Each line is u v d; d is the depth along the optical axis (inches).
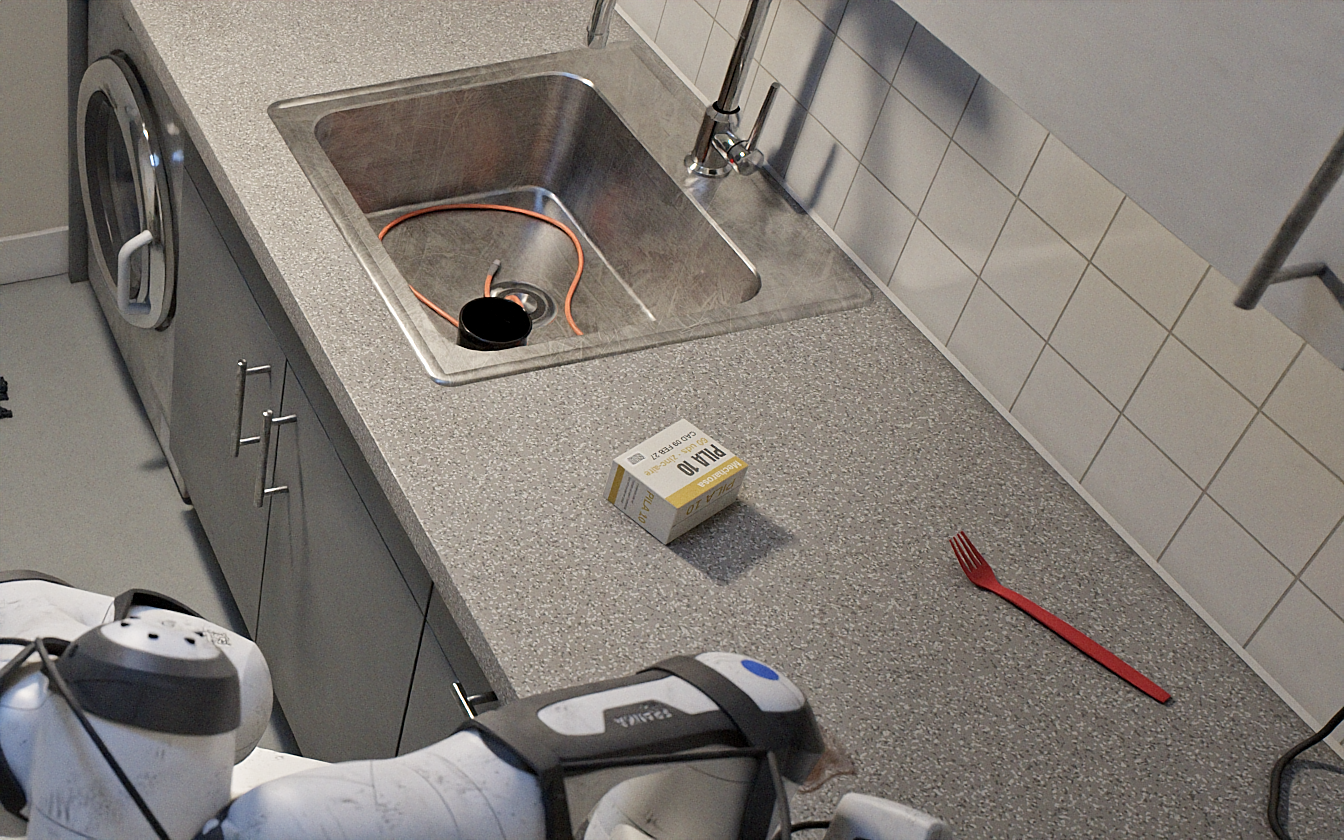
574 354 73.04
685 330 73.95
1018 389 69.26
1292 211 40.72
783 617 63.13
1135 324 63.25
